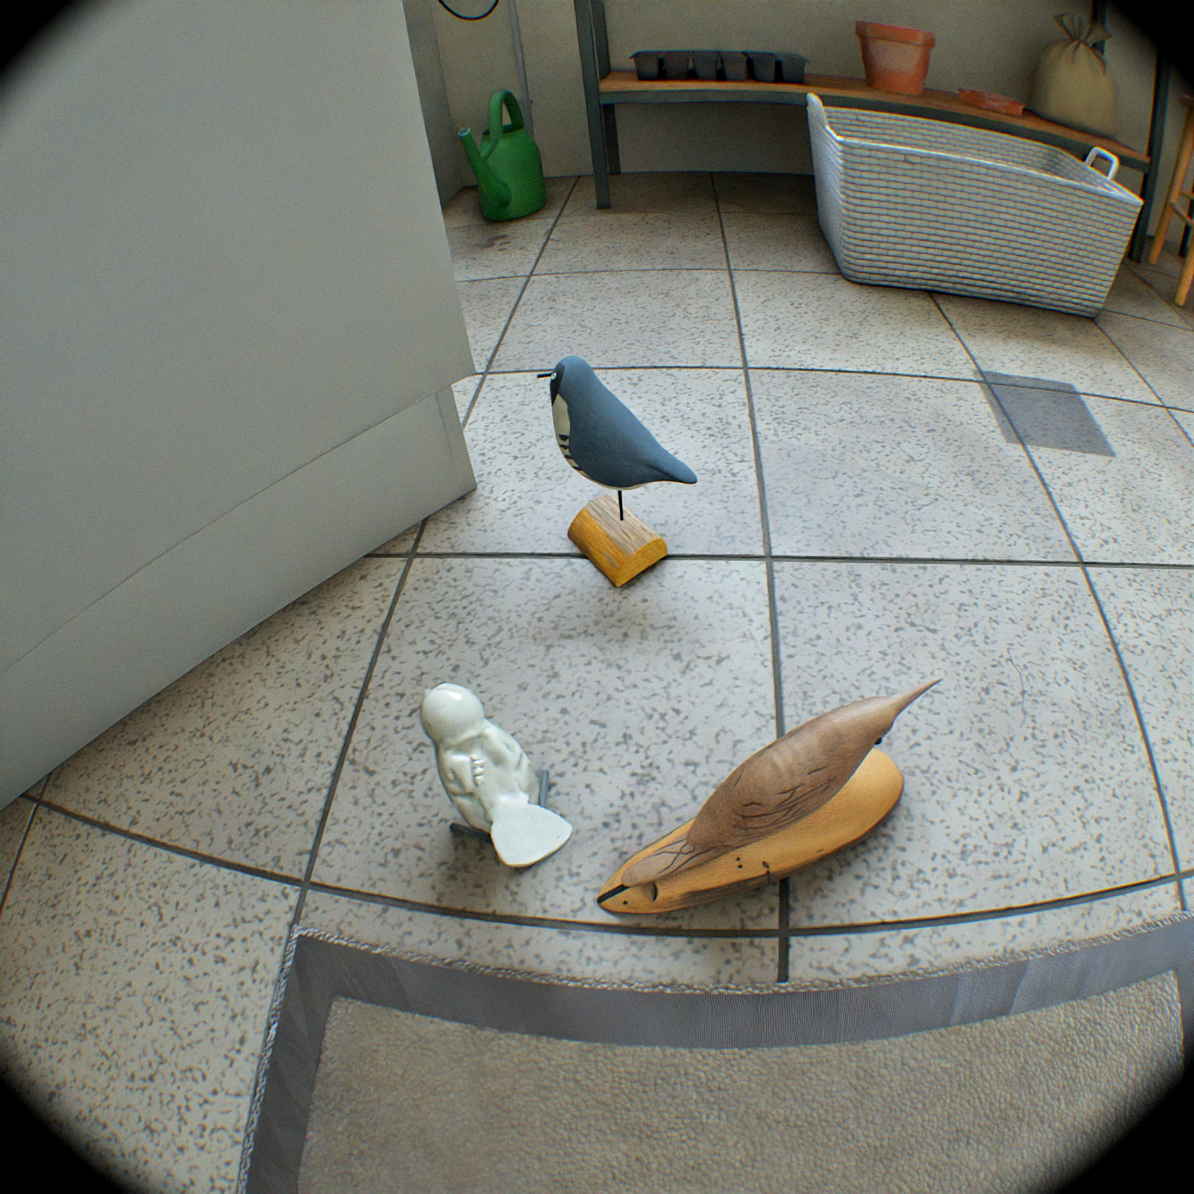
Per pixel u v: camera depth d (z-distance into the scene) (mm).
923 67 920
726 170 1375
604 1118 284
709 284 920
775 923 359
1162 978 264
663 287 922
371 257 452
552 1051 314
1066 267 779
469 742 372
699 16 1095
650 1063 305
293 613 563
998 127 928
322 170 386
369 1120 283
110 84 251
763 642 499
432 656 519
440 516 628
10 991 314
